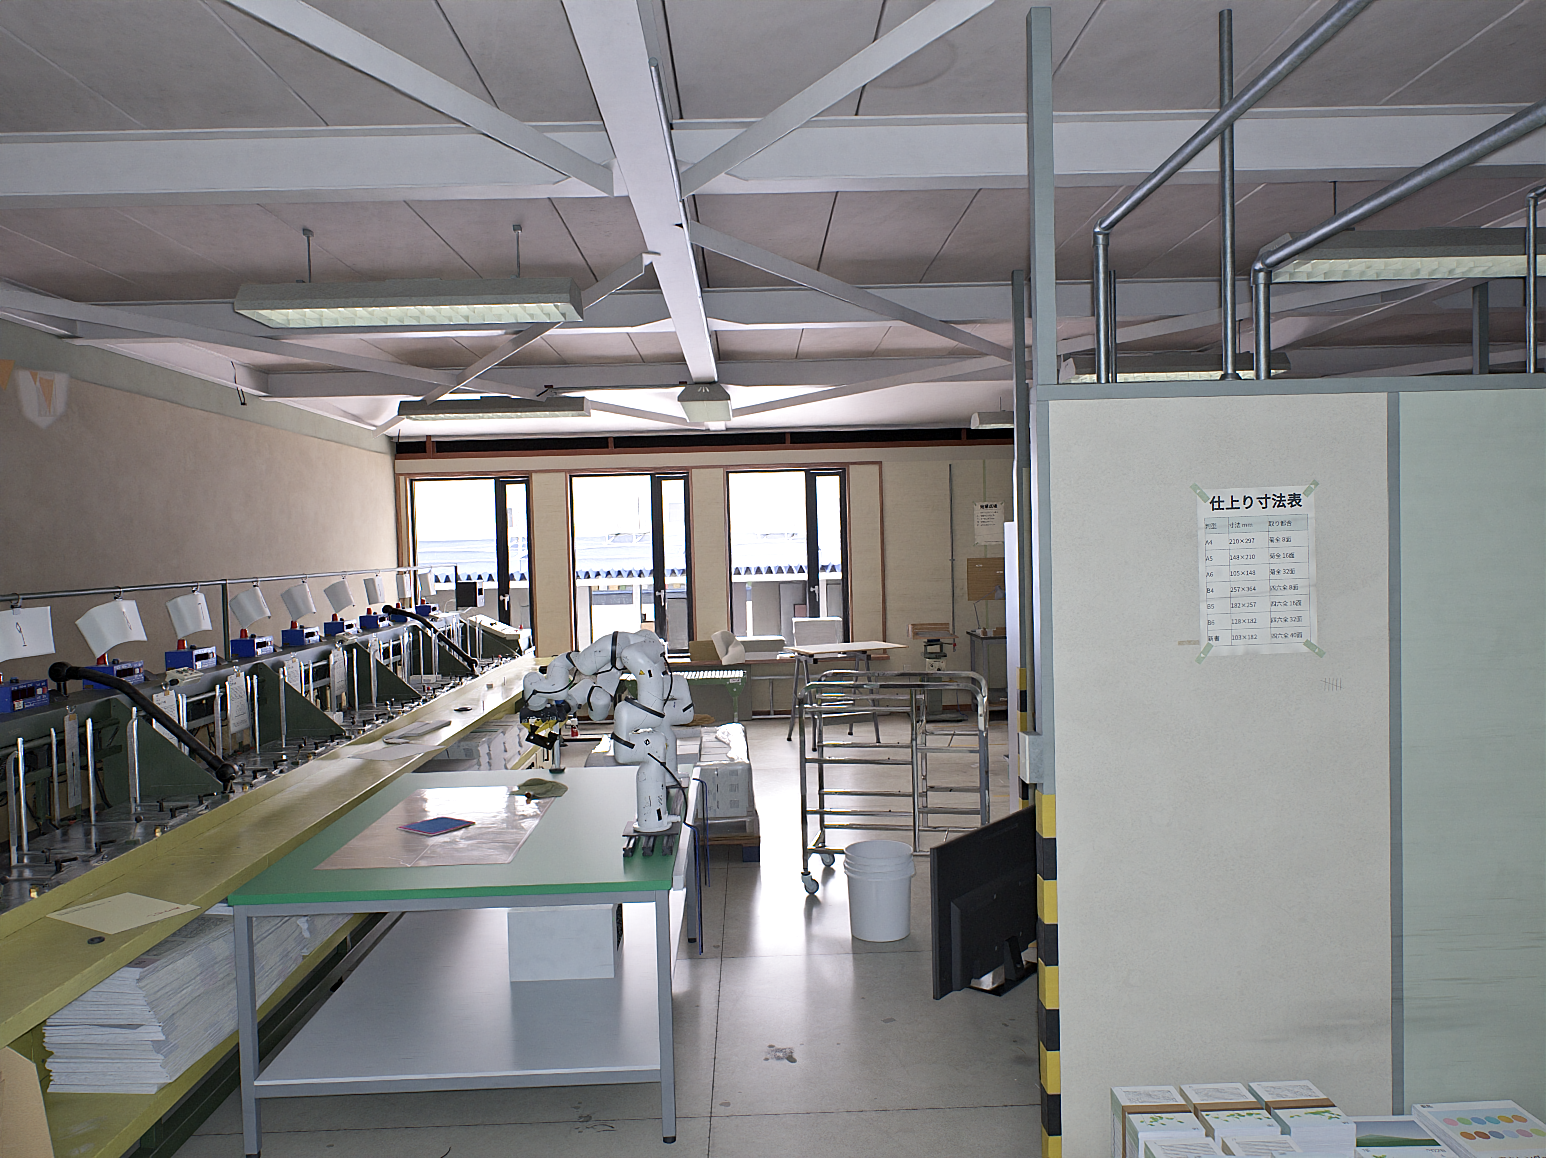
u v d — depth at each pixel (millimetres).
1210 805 2874
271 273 5240
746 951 4791
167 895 3179
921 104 3411
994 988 4288
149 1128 3068
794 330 6995
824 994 4315
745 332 7018
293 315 4577
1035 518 2864
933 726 10402
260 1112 3263
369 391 8092
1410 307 5735
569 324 5828
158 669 6567
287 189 3462
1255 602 2855
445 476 11089
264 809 4228
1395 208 4663
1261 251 4309
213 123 3412
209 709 5307
